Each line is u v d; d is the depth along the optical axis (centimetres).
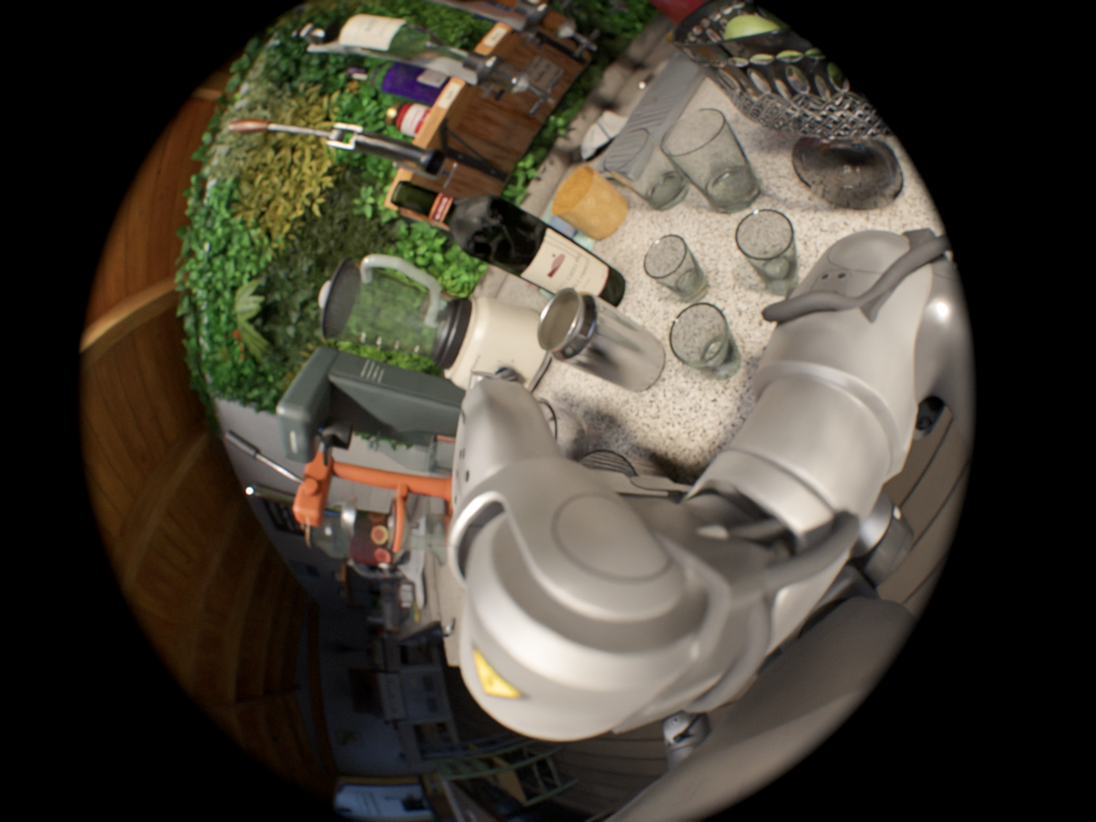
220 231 32.1
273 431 84.2
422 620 90.2
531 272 27.4
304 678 166.2
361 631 298.9
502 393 12.1
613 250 35.3
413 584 114.4
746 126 14.3
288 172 35.4
